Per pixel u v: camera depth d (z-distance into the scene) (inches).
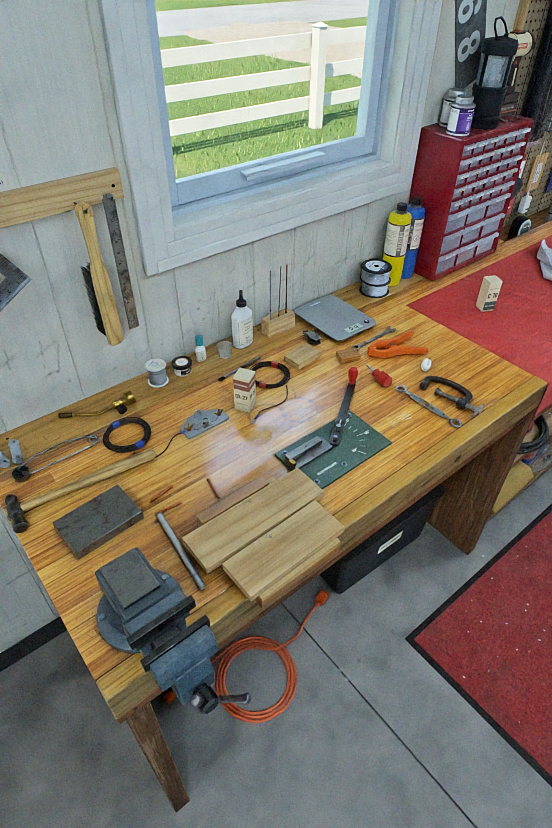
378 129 64.95
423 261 74.17
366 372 59.45
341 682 70.04
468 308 69.54
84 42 39.06
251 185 58.44
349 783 61.85
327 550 42.03
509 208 86.63
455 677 70.48
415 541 86.14
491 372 59.73
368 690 69.36
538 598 78.89
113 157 44.78
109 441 50.48
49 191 42.17
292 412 54.47
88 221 43.22
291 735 65.42
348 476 48.28
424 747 64.64
